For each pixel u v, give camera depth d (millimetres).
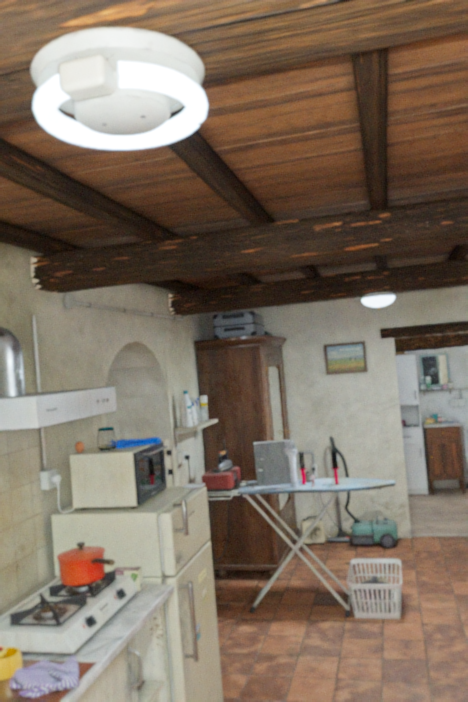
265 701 3231
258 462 4521
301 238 2527
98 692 1980
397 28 792
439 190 2548
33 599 2341
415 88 1532
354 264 4435
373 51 1172
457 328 5699
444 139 1919
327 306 6024
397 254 4139
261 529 5002
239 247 2595
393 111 1666
